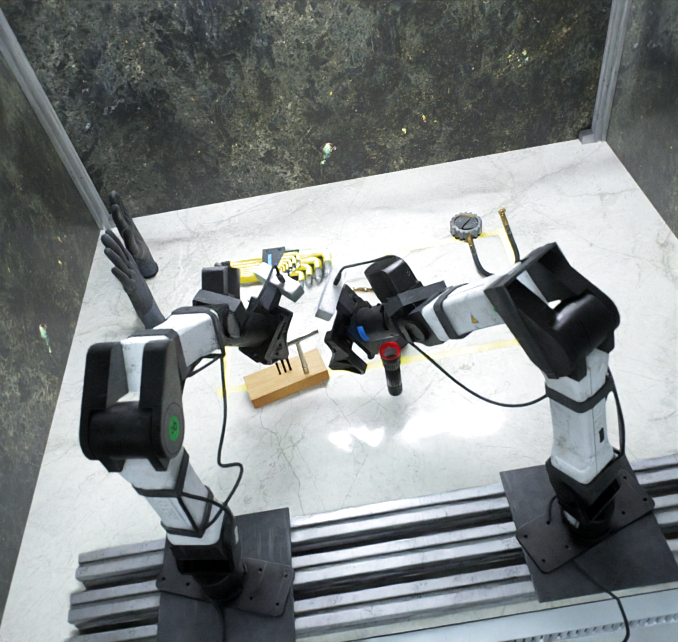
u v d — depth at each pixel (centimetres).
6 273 116.1
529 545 89.3
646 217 139.7
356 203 157.1
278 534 96.4
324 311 94.8
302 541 96.1
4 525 102.5
